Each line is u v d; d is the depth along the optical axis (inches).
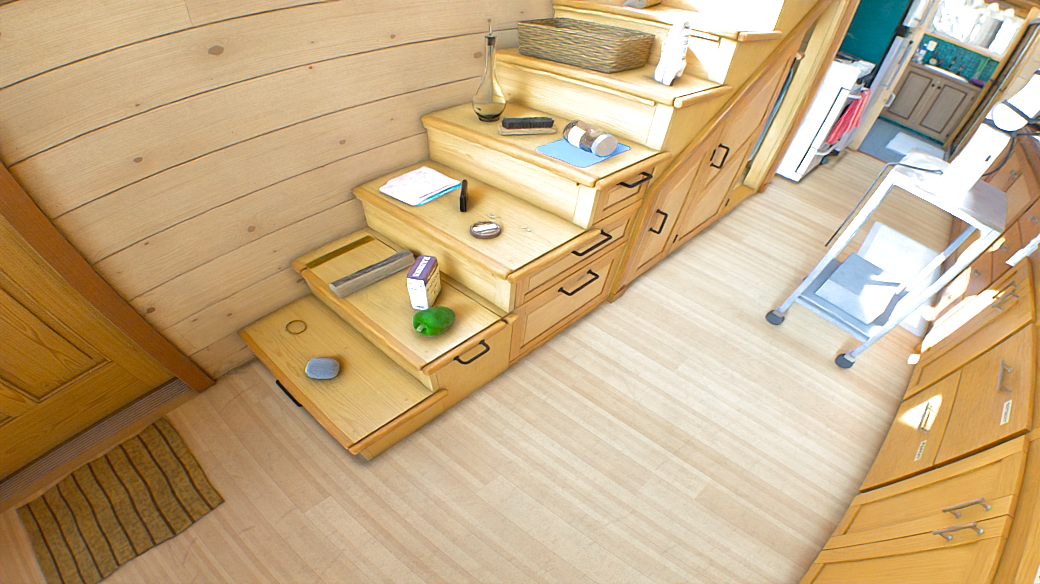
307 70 35.57
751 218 84.90
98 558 35.85
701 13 44.72
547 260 41.57
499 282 42.90
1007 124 29.74
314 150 42.74
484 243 42.77
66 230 29.84
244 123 35.40
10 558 33.59
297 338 51.57
